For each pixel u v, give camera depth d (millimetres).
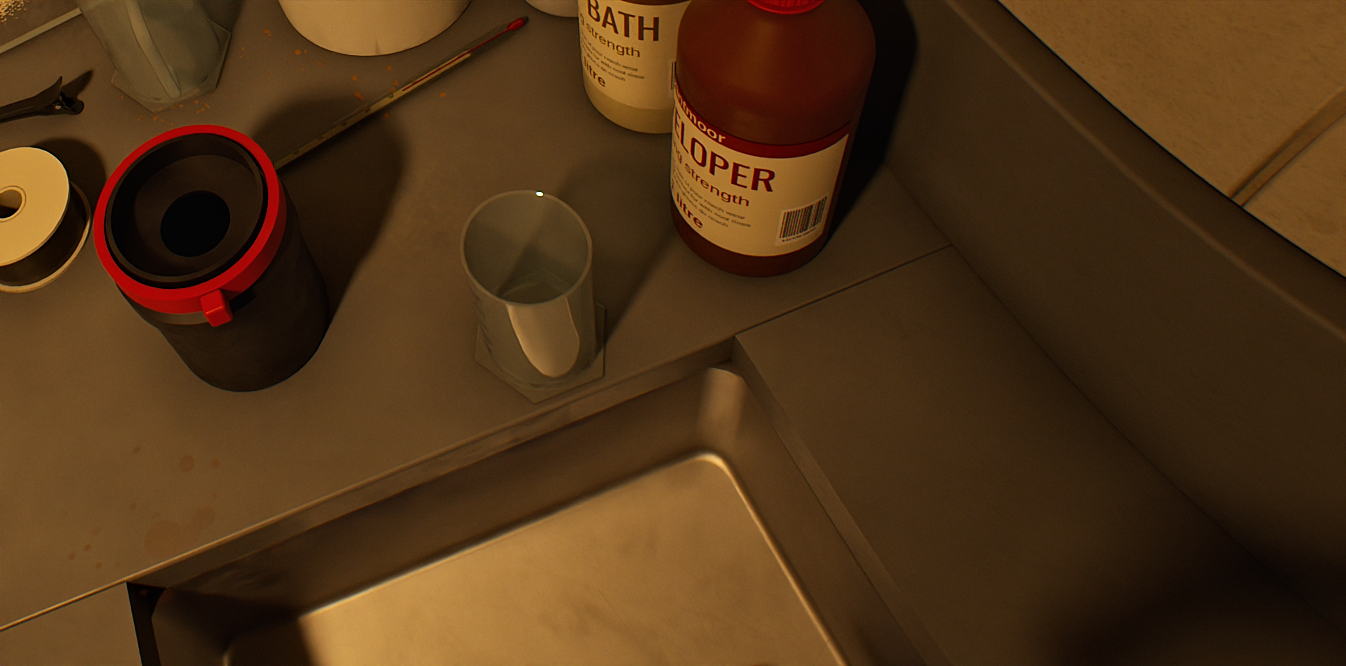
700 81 510
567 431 633
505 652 687
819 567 617
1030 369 552
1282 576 489
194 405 655
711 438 711
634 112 672
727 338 602
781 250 585
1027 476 525
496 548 726
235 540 605
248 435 635
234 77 805
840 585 593
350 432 621
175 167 620
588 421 631
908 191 621
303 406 638
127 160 613
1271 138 403
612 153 687
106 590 602
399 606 719
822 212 566
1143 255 458
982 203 553
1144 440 514
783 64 482
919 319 580
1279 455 452
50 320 718
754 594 671
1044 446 531
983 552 511
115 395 673
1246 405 451
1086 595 496
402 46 774
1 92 857
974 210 563
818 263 612
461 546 729
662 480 725
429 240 682
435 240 681
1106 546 505
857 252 610
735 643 658
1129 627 489
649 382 615
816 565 621
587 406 614
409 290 665
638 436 676
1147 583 496
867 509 532
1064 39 473
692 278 625
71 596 605
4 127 834
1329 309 406
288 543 633
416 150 725
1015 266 547
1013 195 525
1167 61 426
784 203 547
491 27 772
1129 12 433
